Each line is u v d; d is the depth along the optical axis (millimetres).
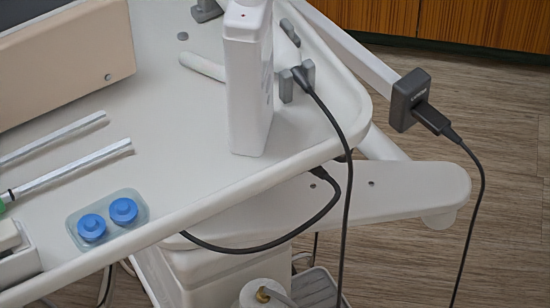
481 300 2022
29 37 711
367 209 1242
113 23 742
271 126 771
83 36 736
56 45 729
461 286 2040
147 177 746
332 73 793
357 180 1265
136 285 2043
